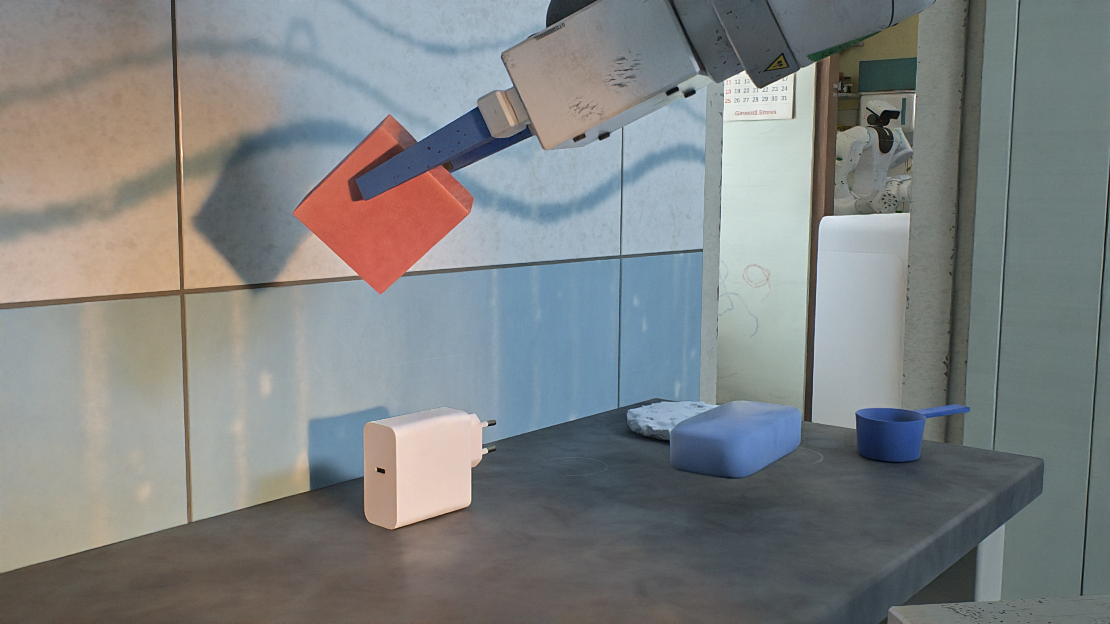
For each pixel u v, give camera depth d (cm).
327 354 72.5
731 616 51.3
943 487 73.8
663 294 104.5
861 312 321.2
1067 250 166.4
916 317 184.8
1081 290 165.6
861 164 473.1
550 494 71.3
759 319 411.4
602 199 95.5
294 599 53.0
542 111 47.2
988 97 171.9
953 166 178.7
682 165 105.3
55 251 57.4
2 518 56.3
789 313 403.3
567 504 69.1
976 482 75.1
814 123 391.9
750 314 413.7
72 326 58.5
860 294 320.9
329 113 71.0
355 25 72.1
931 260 182.3
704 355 112.2
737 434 66.3
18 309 56.1
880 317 317.7
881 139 467.4
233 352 66.6
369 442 64.4
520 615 51.2
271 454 69.5
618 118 48.1
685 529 64.3
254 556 59.0
